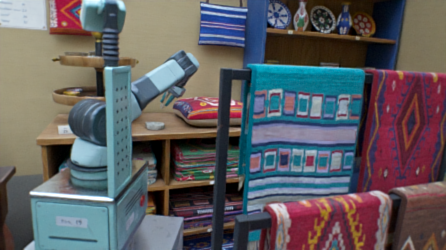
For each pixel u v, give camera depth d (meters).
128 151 0.756
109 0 0.625
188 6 1.764
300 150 0.676
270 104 0.621
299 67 0.638
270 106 0.622
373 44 2.216
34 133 1.626
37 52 1.550
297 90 0.638
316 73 0.648
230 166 1.579
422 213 0.671
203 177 1.531
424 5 1.890
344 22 1.964
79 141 0.807
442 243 0.716
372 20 2.107
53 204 0.692
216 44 1.806
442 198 0.685
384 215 0.627
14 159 1.619
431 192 0.674
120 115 0.689
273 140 0.641
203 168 1.523
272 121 0.631
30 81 1.567
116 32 0.641
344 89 0.682
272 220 0.535
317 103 0.666
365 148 0.741
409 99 0.760
